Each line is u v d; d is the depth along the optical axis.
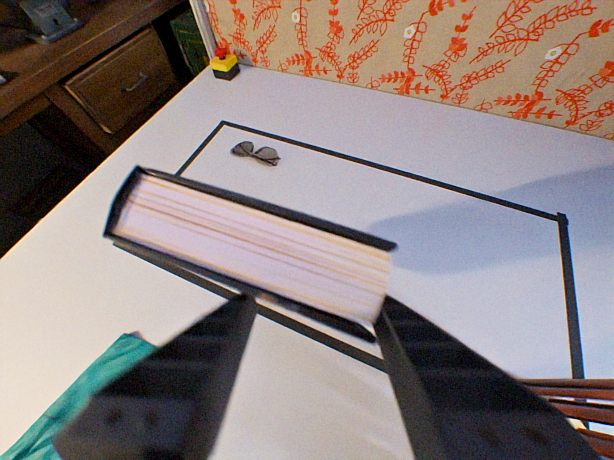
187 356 0.099
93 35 0.812
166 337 0.416
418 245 0.476
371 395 0.360
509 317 0.402
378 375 0.372
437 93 0.671
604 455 0.286
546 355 0.371
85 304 0.453
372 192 0.545
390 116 0.672
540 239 0.467
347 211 0.524
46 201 1.246
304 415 0.352
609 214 0.486
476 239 0.475
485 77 0.593
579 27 0.459
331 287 0.117
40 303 0.458
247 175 0.591
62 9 0.805
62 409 0.361
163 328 0.424
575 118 0.583
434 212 0.511
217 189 0.126
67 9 0.962
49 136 1.179
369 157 0.599
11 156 1.154
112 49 1.101
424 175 0.562
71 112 0.833
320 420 0.348
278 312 0.427
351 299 0.115
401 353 0.088
